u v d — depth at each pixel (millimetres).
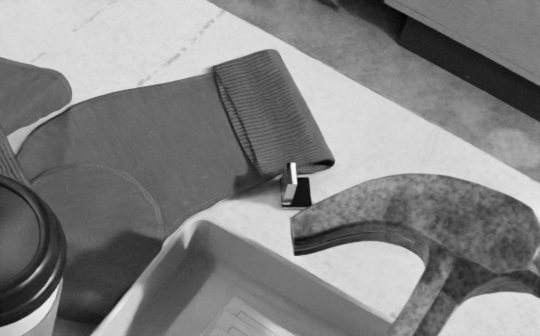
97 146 506
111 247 458
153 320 434
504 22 1584
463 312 431
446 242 355
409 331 344
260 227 472
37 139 510
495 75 1673
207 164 497
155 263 426
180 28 569
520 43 1583
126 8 581
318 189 487
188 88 534
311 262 457
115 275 440
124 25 571
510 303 432
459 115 1675
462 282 348
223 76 536
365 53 1786
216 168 496
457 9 1642
